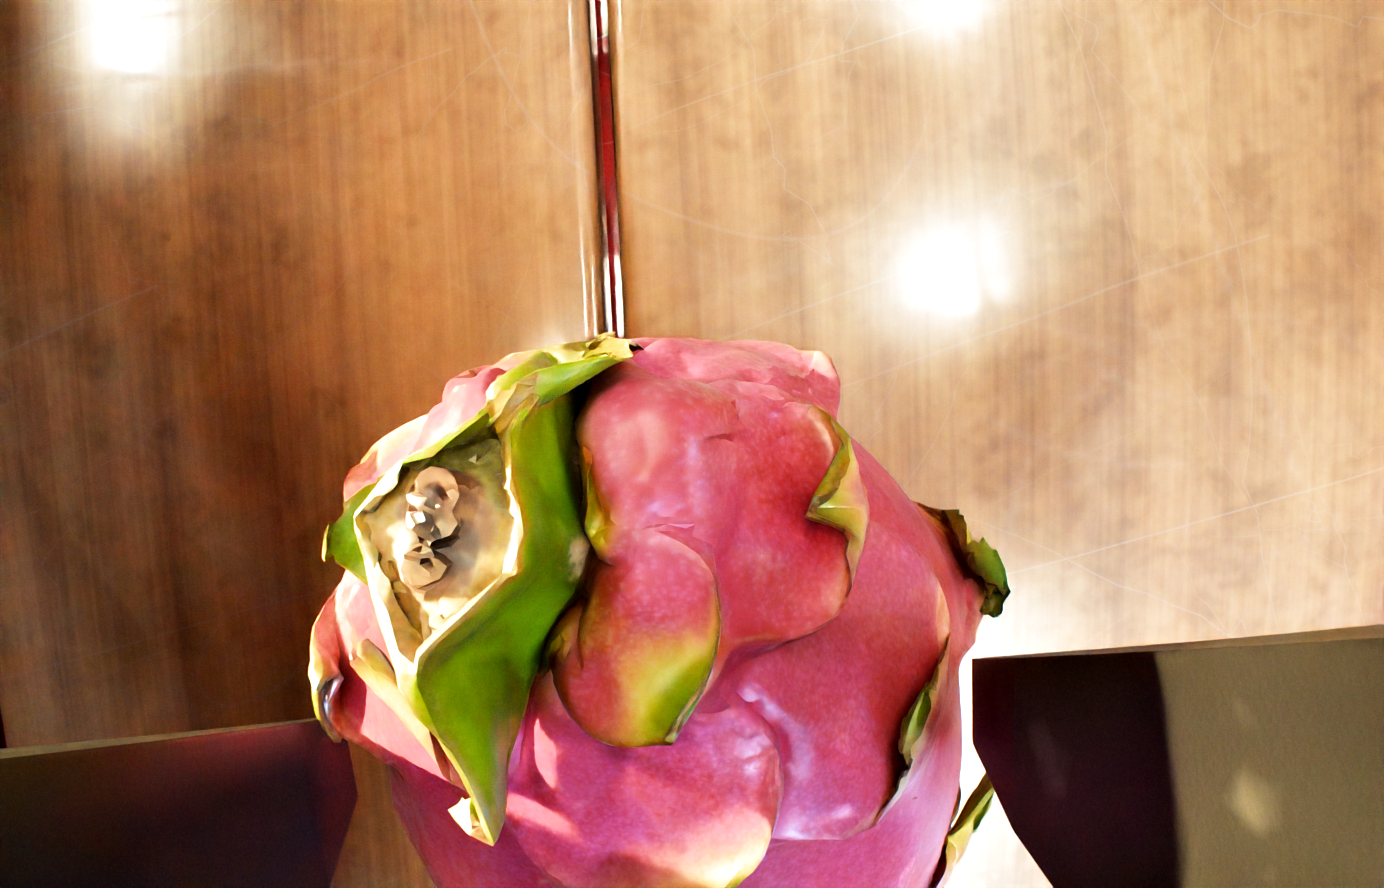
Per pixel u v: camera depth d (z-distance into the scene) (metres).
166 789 0.085
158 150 0.185
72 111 0.187
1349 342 0.154
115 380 0.193
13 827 0.067
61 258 0.191
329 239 0.181
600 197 0.178
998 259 0.163
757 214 0.169
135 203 0.187
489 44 0.172
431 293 0.180
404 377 0.183
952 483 0.169
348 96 0.177
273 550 0.192
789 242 0.168
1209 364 0.159
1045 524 0.167
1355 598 0.159
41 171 0.189
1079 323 0.162
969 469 0.168
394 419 0.184
